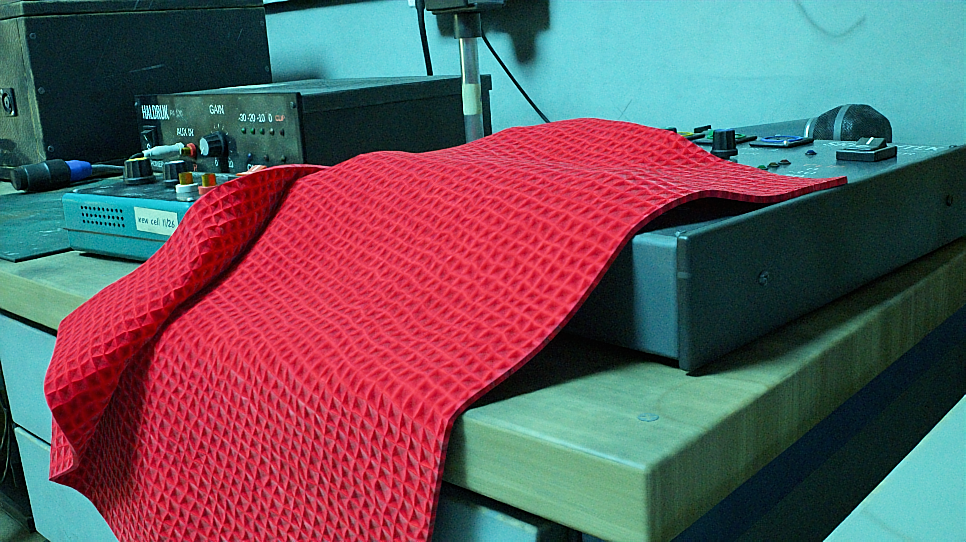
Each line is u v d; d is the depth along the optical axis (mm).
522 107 1044
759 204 374
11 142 1008
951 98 738
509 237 370
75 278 545
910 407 572
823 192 378
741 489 327
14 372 625
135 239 558
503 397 323
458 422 315
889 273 441
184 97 897
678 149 463
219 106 851
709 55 875
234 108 834
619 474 271
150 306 430
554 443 287
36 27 938
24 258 605
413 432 323
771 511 437
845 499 507
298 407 366
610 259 334
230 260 460
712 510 302
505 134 548
